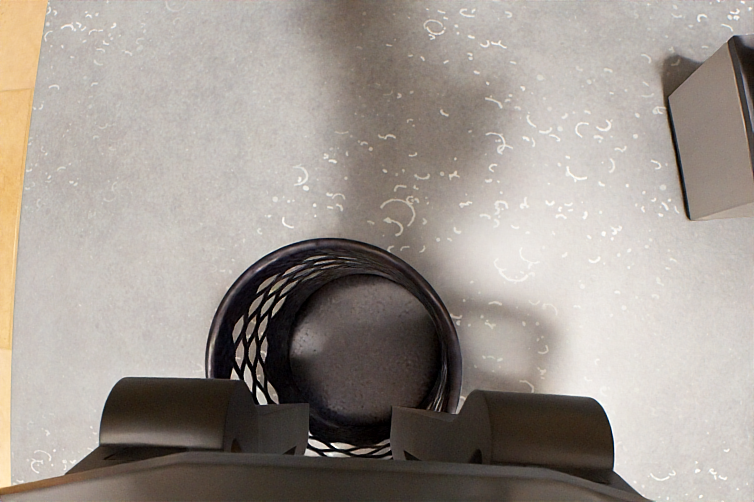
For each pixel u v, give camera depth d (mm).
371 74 246
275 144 273
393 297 278
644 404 259
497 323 271
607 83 213
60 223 323
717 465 255
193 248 305
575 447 78
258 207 287
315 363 302
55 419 370
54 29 281
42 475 389
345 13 238
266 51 256
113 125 293
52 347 353
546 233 248
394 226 270
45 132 306
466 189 253
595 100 218
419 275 196
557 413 80
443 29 228
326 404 307
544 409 81
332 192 273
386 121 253
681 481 264
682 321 240
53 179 315
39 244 332
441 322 200
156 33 267
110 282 326
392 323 283
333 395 304
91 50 280
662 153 217
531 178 242
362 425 305
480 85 233
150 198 302
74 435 369
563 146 231
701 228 222
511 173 244
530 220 249
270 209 285
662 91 206
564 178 237
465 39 226
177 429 85
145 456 82
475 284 268
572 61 215
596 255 244
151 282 319
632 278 242
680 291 236
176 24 262
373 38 239
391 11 231
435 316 213
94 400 356
